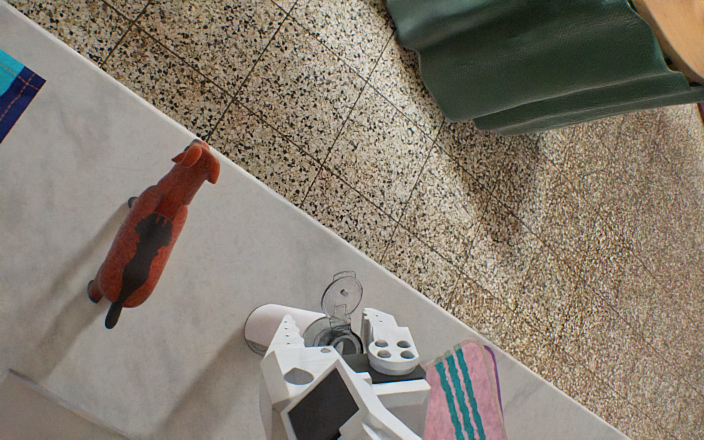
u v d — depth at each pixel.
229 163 0.348
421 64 1.630
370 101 1.586
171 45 1.276
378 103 1.602
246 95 1.377
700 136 2.839
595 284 2.164
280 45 1.436
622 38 1.133
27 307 0.279
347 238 1.518
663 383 2.471
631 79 1.182
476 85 1.504
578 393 2.073
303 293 0.371
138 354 0.310
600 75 1.223
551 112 1.503
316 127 1.483
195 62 1.307
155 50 1.254
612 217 2.261
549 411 0.508
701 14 1.206
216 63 1.336
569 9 1.145
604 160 2.250
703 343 2.741
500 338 1.833
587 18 1.120
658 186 2.515
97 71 0.305
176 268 0.325
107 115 0.307
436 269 1.688
